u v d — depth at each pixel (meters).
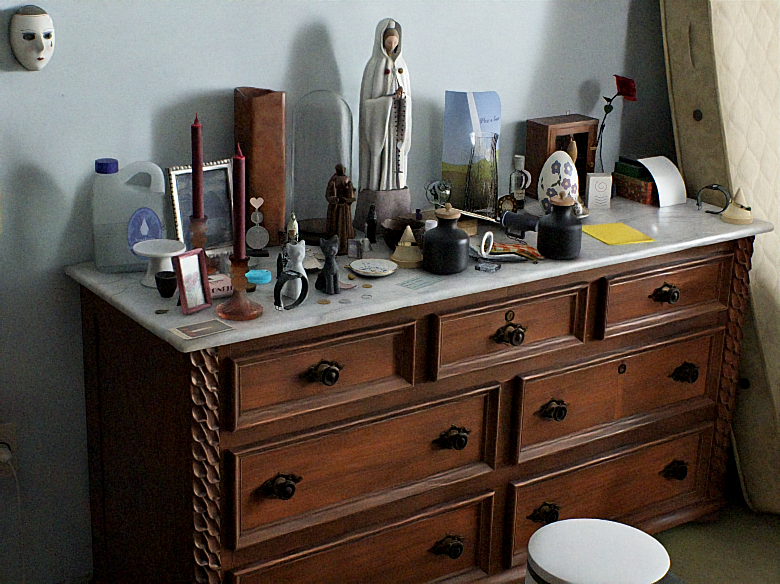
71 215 2.761
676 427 3.307
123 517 2.818
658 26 3.592
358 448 2.721
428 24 3.150
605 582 2.363
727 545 3.382
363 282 2.713
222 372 2.478
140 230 2.700
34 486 2.888
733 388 3.379
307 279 2.720
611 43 3.509
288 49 2.949
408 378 2.727
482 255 2.798
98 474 2.881
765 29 3.404
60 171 2.720
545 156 3.332
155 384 2.569
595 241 3.044
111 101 2.742
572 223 2.875
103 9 2.677
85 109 2.714
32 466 2.872
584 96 3.506
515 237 3.006
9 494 2.859
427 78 3.193
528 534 3.097
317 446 2.657
